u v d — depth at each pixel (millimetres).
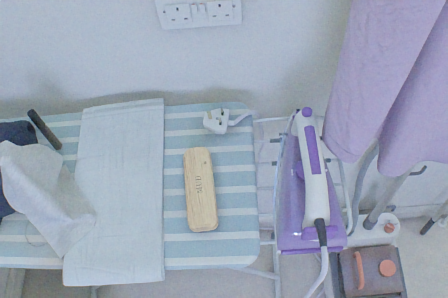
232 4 632
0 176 663
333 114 560
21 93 820
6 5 613
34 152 596
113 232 640
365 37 422
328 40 712
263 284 1432
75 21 656
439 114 488
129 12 646
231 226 640
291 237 607
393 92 450
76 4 624
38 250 638
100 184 690
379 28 396
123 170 702
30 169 578
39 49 709
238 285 1437
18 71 759
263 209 1421
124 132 747
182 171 701
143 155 714
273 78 806
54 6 624
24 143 701
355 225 1185
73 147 747
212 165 703
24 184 555
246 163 700
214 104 775
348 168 1159
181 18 652
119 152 723
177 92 839
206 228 609
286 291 1411
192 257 617
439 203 1438
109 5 631
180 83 814
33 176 584
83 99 849
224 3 627
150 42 710
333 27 684
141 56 741
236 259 610
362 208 1445
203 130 744
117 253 619
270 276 1384
